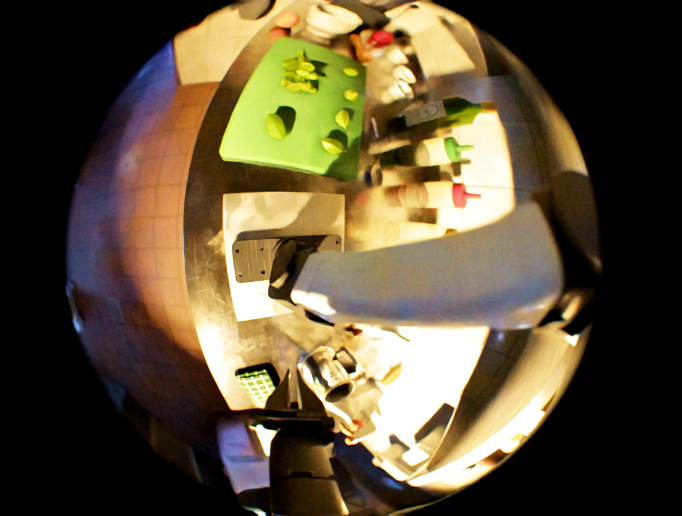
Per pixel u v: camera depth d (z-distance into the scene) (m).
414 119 0.335
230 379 0.301
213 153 0.222
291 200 0.297
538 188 0.172
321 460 0.071
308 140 0.285
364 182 0.377
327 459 0.077
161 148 0.602
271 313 0.316
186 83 0.472
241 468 0.522
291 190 0.307
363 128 0.349
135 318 0.644
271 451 0.076
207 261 0.255
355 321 0.140
